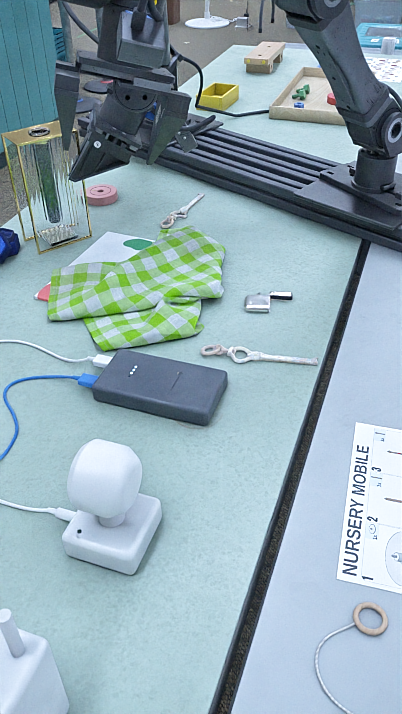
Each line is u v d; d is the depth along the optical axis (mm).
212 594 544
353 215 1004
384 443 677
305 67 1743
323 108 1538
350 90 897
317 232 1053
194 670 494
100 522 566
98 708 473
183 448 678
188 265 942
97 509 515
